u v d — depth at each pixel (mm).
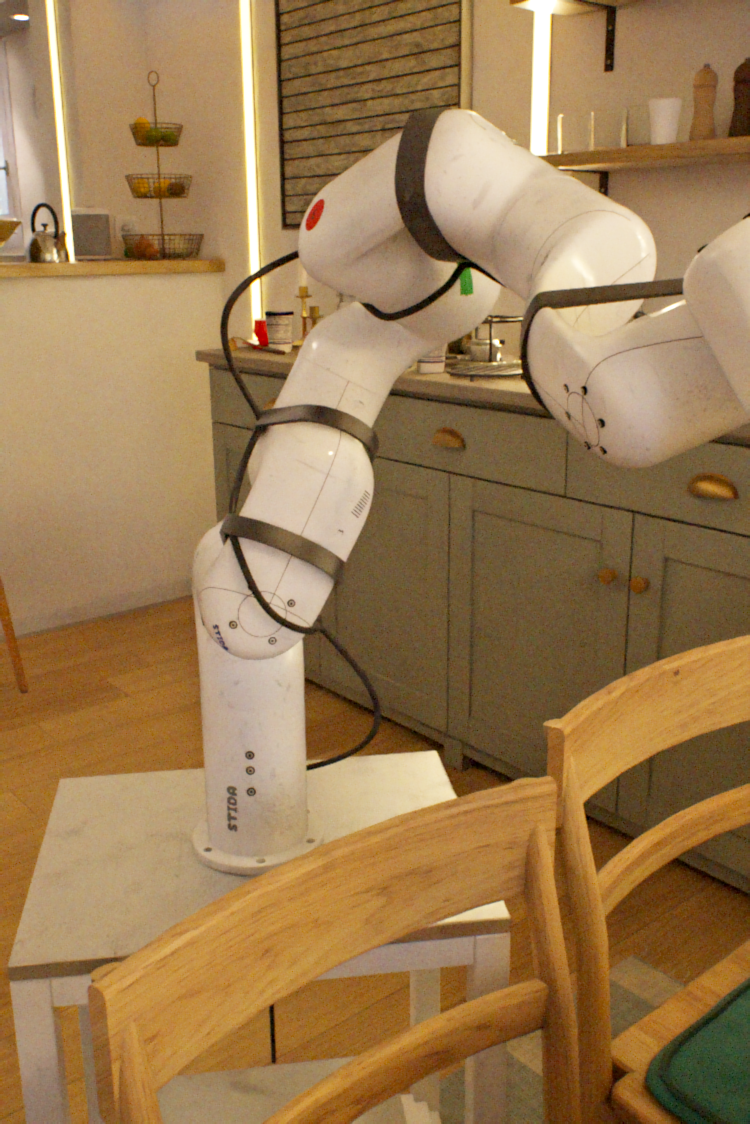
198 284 3724
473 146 714
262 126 3443
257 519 844
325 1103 776
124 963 660
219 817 995
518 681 2380
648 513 2020
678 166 2336
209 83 3624
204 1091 1195
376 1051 815
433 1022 844
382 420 2562
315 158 3221
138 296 3592
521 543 2297
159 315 3655
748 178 2218
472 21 2697
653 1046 1073
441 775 1163
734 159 2146
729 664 1178
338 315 919
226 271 3750
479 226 741
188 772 1176
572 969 1895
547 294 613
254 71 3423
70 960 870
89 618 3707
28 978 868
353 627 2816
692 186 2319
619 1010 1786
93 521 3654
